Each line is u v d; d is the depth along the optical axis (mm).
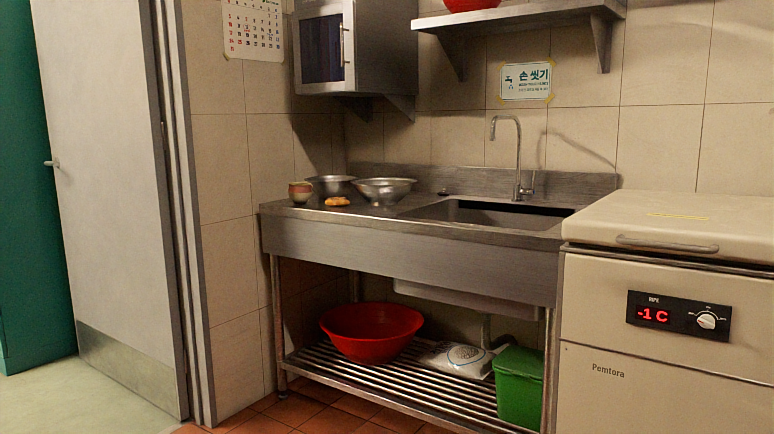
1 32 2331
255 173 2097
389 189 1894
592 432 1305
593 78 1838
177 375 2038
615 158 1841
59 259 2621
